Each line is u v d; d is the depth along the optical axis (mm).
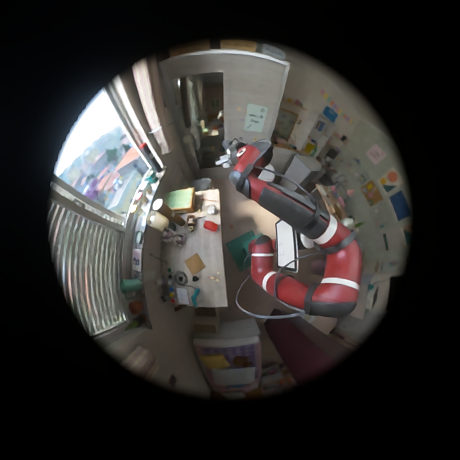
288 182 1565
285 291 194
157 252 615
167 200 722
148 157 484
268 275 330
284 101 623
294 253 277
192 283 568
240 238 1435
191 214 790
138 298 275
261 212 1633
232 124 887
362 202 828
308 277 1139
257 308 995
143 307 254
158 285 507
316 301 95
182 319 591
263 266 404
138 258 379
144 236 452
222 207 1659
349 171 1024
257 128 939
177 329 435
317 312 80
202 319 768
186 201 713
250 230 1500
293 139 1354
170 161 837
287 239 340
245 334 593
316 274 1028
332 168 1387
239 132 1014
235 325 792
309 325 436
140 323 164
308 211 153
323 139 995
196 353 345
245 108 657
